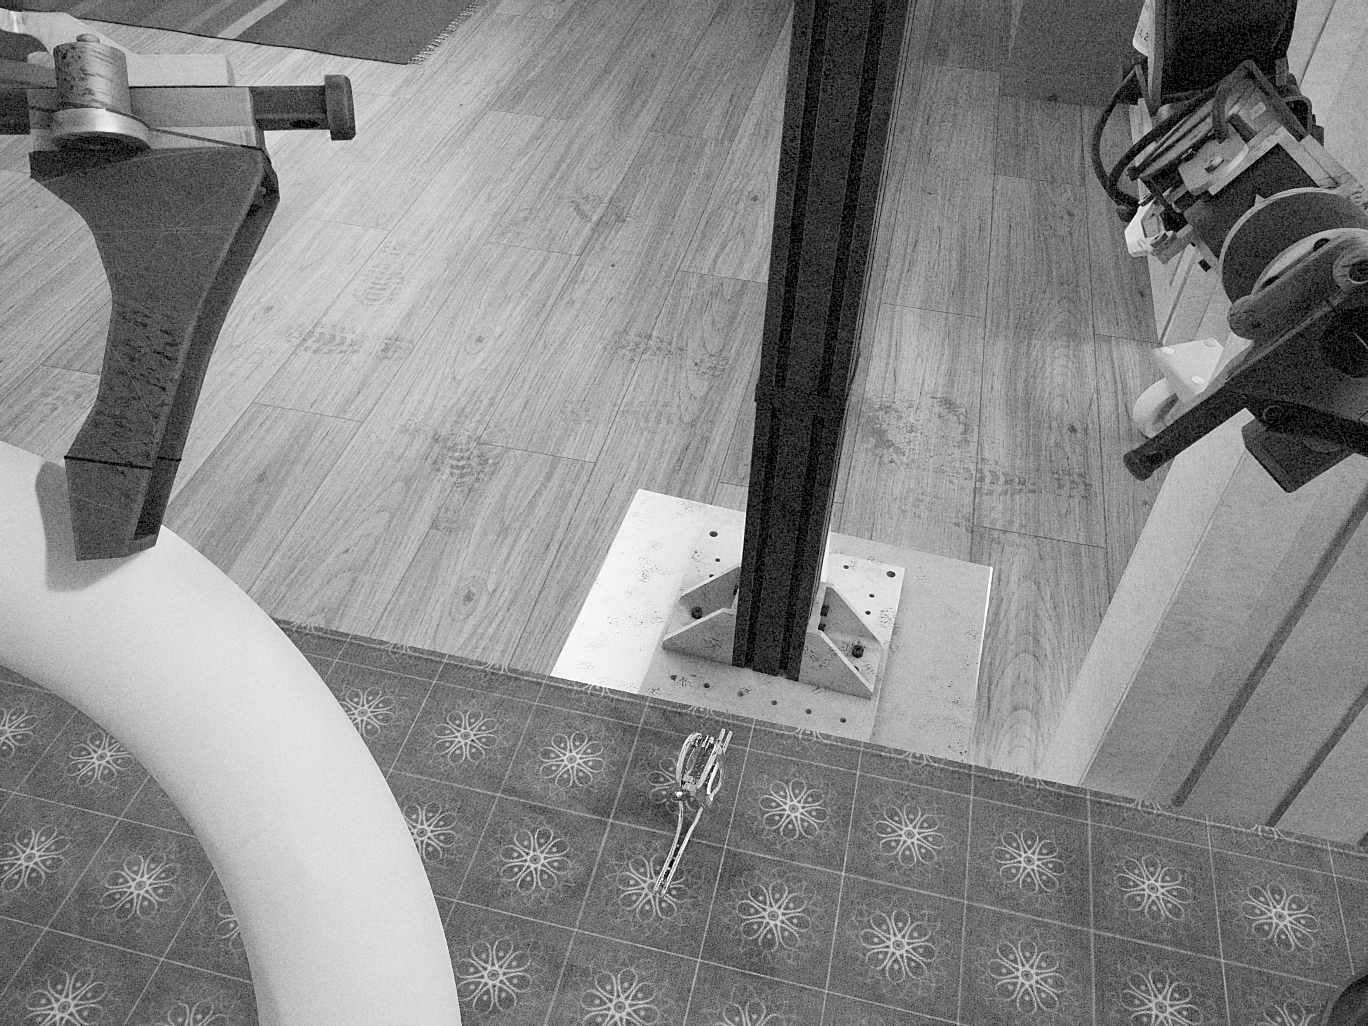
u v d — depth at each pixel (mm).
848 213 683
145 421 219
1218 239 481
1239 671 949
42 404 1976
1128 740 1018
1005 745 1521
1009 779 640
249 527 1775
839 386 760
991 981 557
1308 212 424
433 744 646
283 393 2016
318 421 1963
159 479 242
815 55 624
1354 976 348
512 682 679
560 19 3282
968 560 1766
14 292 2218
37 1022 531
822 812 622
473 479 1868
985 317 2248
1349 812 1029
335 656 690
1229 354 864
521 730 655
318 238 2391
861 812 622
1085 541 1804
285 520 1788
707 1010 543
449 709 664
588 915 576
